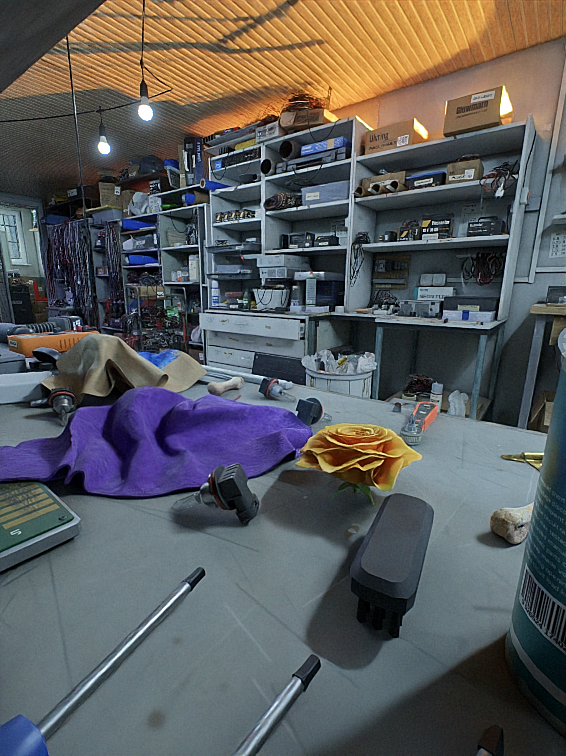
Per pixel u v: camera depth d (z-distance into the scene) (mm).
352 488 298
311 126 2616
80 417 345
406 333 2857
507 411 2534
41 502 248
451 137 2096
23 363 634
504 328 2445
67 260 4730
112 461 322
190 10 1862
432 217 2333
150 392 376
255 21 1934
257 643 168
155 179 3959
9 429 413
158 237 3915
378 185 2400
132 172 3956
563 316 1727
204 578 205
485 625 178
